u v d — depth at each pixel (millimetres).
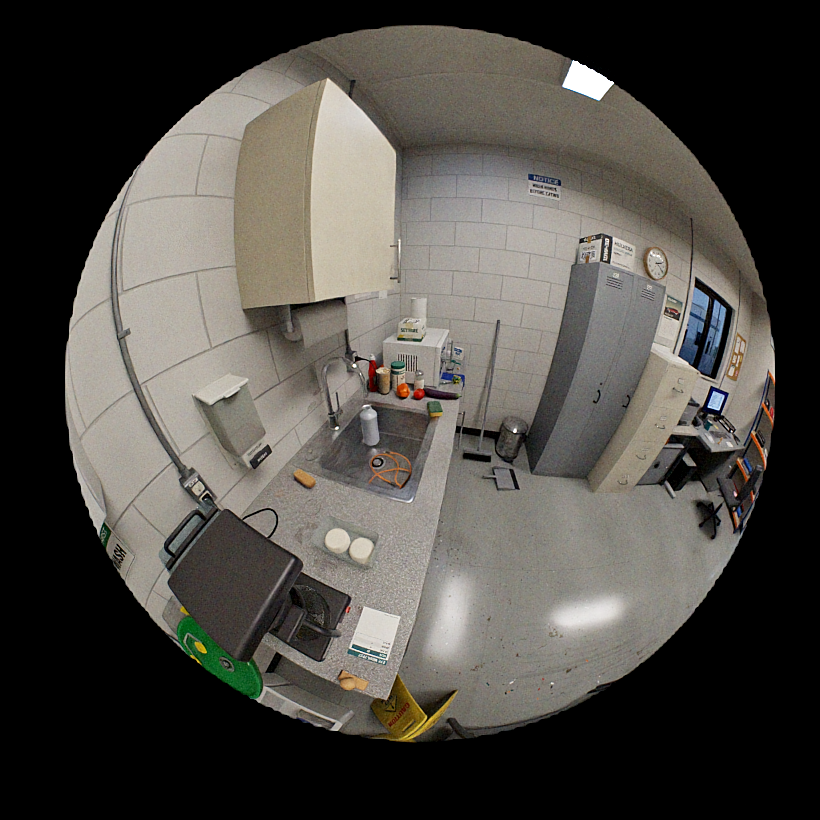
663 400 945
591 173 873
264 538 210
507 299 1568
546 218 1191
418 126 866
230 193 301
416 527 547
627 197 846
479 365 1884
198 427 376
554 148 834
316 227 352
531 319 1585
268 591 147
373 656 227
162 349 265
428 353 1206
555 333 1576
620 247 850
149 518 185
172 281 252
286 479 654
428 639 668
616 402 1226
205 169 191
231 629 81
